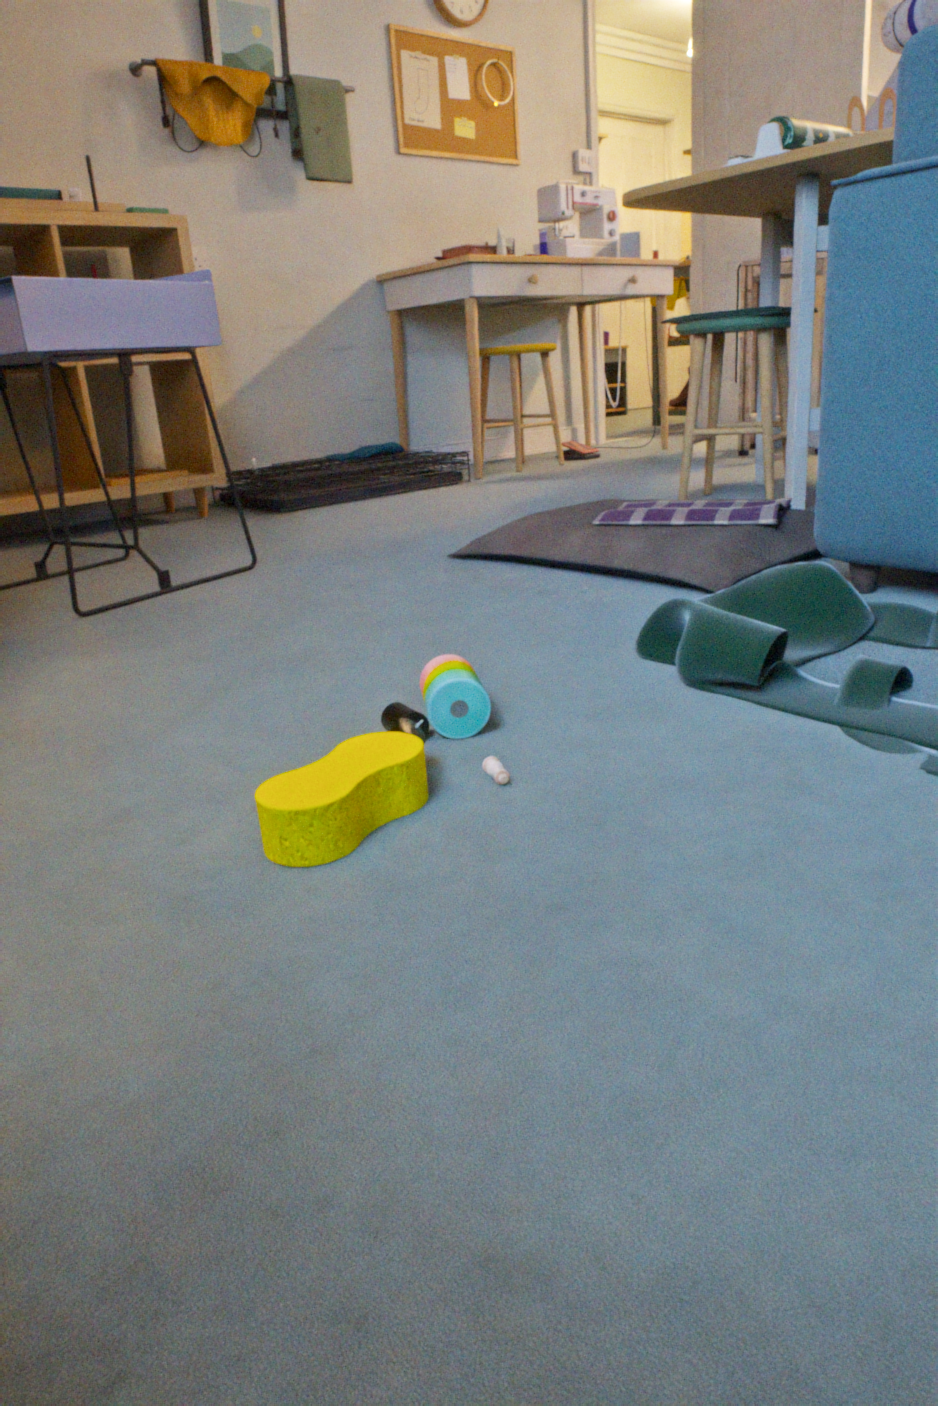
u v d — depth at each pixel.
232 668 1.319
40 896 0.747
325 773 0.807
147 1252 0.428
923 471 1.283
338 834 0.764
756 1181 0.442
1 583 2.089
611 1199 0.438
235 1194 0.456
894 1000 0.556
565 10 3.776
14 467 2.859
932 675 1.084
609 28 6.069
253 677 1.271
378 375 3.604
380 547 2.169
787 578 1.282
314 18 3.134
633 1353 0.368
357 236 3.417
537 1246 0.417
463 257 3.096
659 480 2.982
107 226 2.501
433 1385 0.362
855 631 1.226
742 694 1.068
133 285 1.684
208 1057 0.552
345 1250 0.422
